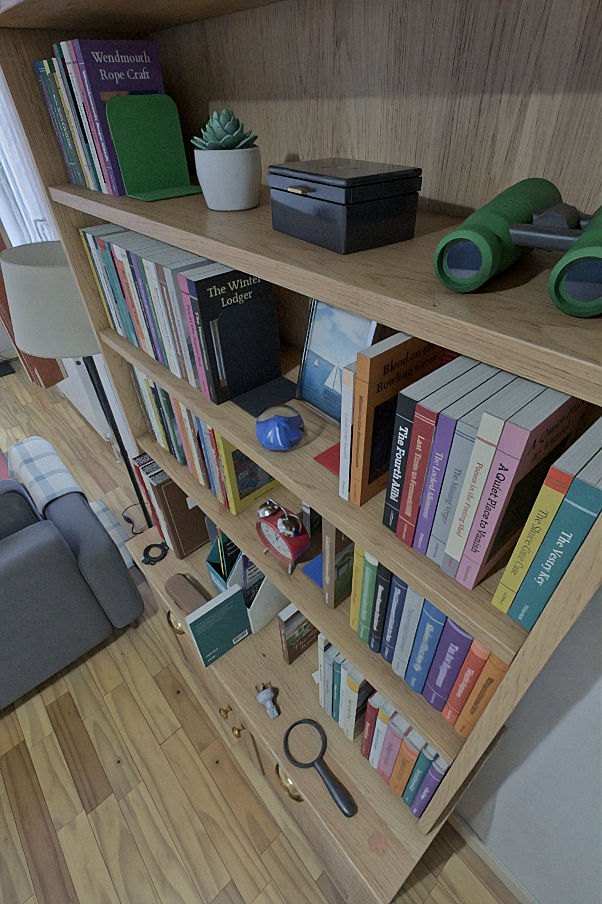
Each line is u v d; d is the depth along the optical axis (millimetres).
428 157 499
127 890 1307
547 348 247
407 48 465
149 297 719
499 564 455
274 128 651
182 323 674
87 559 1533
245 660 1032
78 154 718
